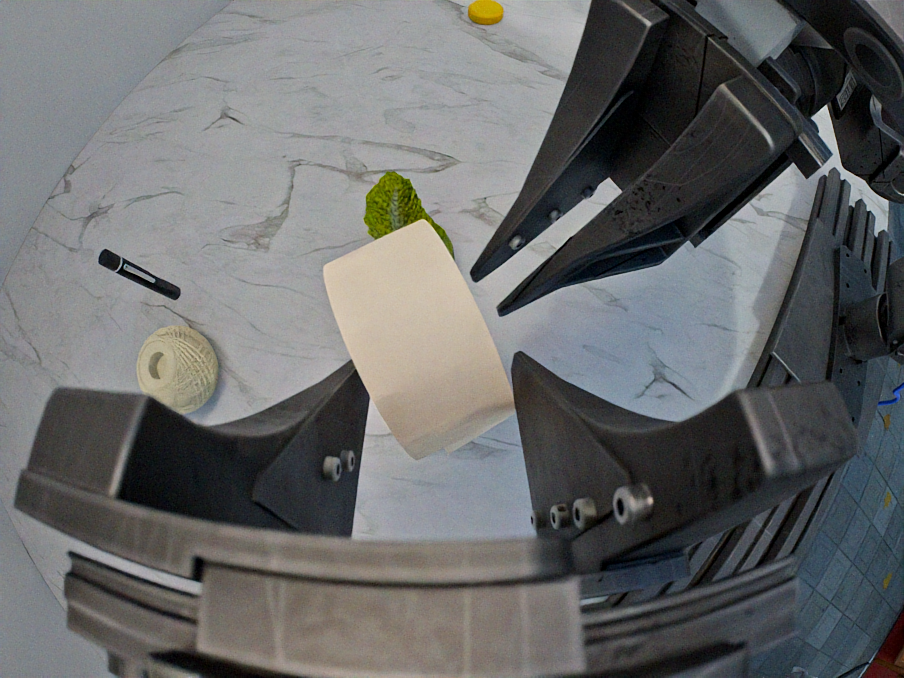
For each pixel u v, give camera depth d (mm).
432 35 431
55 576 297
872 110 91
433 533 332
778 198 397
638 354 361
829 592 1001
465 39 430
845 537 1046
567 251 136
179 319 364
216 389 352
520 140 400
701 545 291
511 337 363
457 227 381
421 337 123
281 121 406
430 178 390
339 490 105
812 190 403
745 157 80
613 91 102
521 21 439
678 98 102
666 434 51
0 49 153
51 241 384
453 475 342
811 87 101
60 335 359
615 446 67
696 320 367
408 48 426
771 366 328
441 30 433
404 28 434
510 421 350
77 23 251
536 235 172
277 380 354
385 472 341
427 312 124
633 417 80
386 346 122
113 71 372
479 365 127
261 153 398
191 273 373
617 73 97
